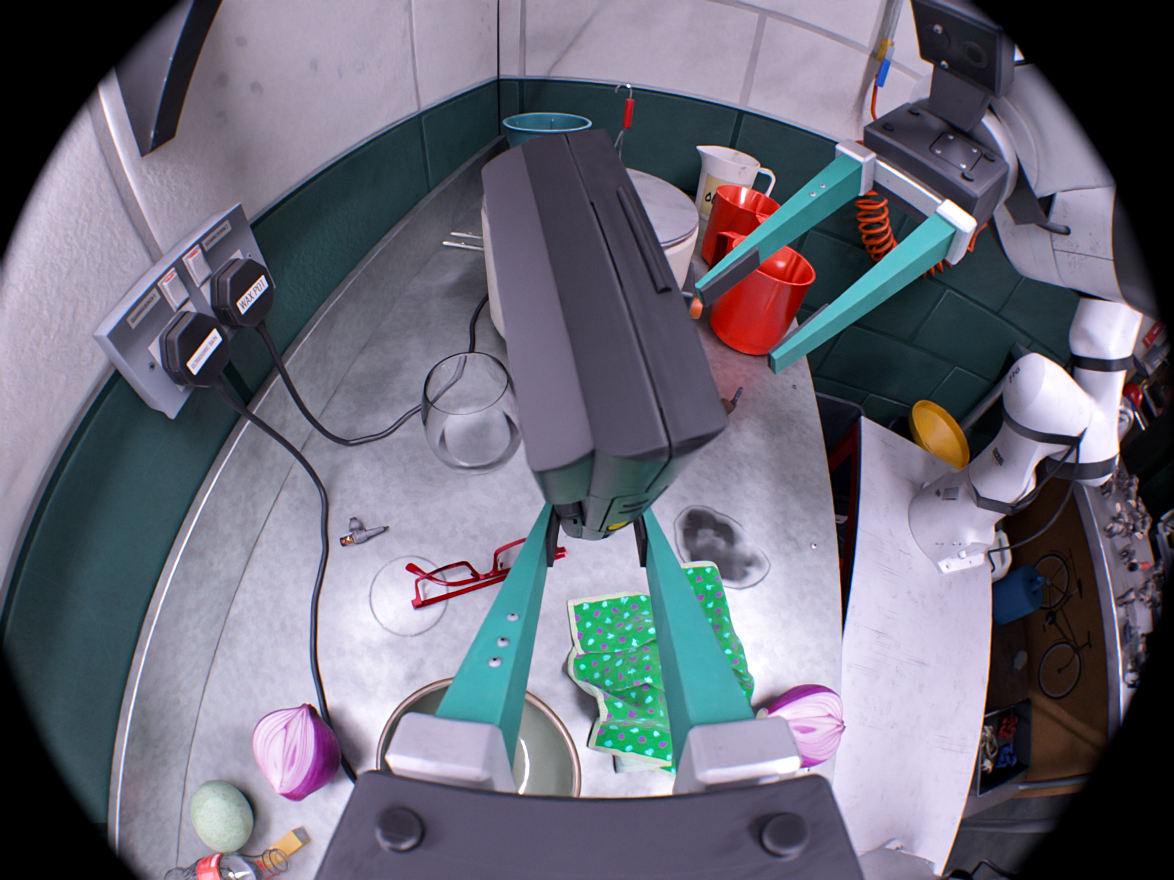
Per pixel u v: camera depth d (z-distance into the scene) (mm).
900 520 603
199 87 144
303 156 295
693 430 54
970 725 400
